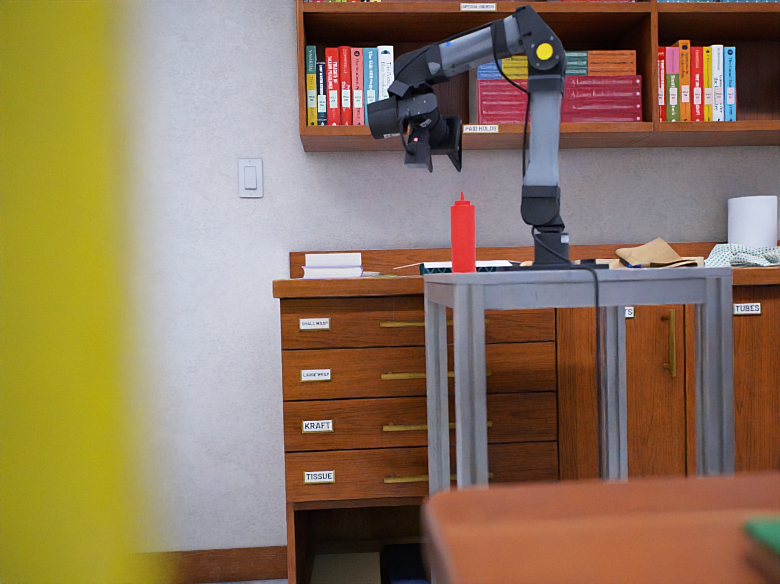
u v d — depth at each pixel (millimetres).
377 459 1598
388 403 1596
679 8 1934
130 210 75
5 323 59
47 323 63
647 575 338
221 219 2109
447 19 1945
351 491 1596
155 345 2105
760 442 1662
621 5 1922
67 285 64
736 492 459
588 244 2191
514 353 1614
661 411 1643
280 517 2146
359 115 1910
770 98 2209
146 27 2078
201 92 2094
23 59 61
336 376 1586
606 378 1492
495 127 1905
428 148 1330
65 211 64
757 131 1978
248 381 2128
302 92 1867
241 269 2117
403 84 1325
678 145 2172
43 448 62
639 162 2195
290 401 1588
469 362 1052
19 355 60
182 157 2096
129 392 73
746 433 1659
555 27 2032
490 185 2164
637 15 1953
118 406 71
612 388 1487
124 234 73
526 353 1616
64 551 63
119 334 72
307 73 1897
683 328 1650
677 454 1648
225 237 2111
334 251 2116
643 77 1988
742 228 2085
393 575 1729
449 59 1298
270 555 2140
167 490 2120
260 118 2109
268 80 2107
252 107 2106
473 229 1624
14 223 60
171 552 2119
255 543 2143
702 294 1066
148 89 2083
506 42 1264
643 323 1634
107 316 69
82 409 65
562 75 1244
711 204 2216
